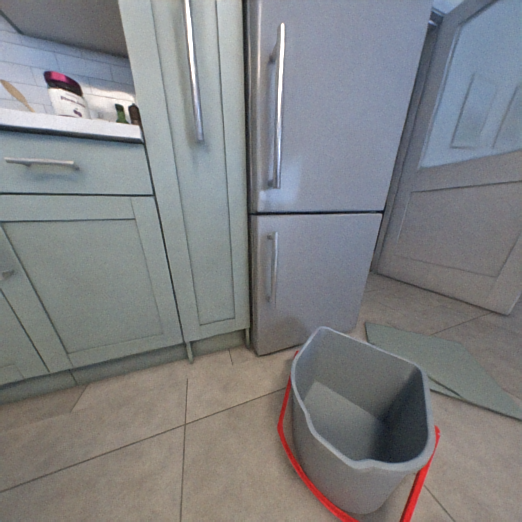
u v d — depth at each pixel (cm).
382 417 55.2
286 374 72.8
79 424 56.4
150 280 59.4
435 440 31.5
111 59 77.6
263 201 54.7
